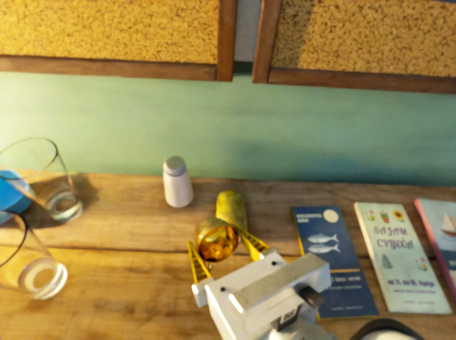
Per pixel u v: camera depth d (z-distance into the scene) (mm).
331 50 368
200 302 307
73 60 377
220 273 449
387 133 504
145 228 496
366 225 508
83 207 518
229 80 397
